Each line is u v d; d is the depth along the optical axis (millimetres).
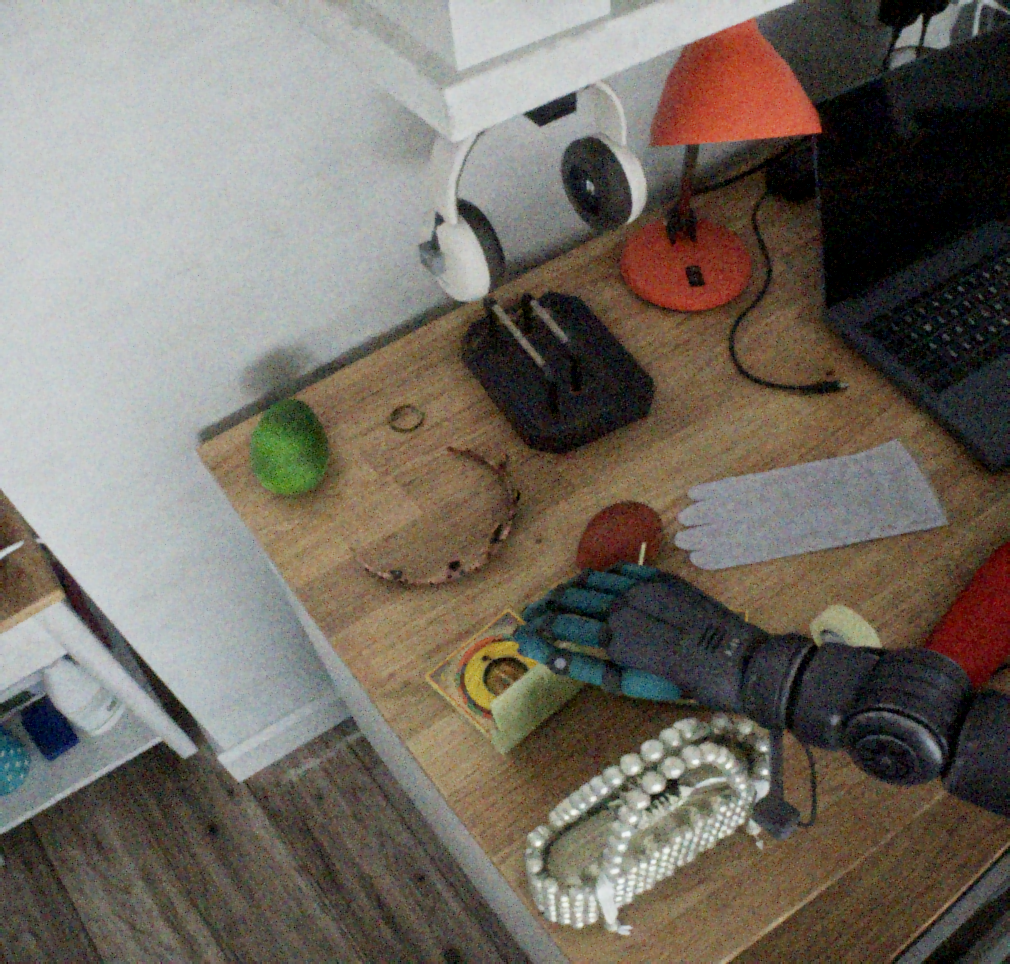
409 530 949
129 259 846
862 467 946
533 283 1106
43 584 1170
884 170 963
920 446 957
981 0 1106
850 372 1011
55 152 738
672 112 782
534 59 578
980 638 805
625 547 863
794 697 648
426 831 1531
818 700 632
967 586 842
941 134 975
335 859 1516
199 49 745
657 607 695
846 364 1017
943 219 1045
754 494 938
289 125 842
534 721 820
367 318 1061
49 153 735
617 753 820
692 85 769
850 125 911
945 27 1250
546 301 1065
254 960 1438
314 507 971
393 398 1034
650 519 874
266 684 1460
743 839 773
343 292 1016
